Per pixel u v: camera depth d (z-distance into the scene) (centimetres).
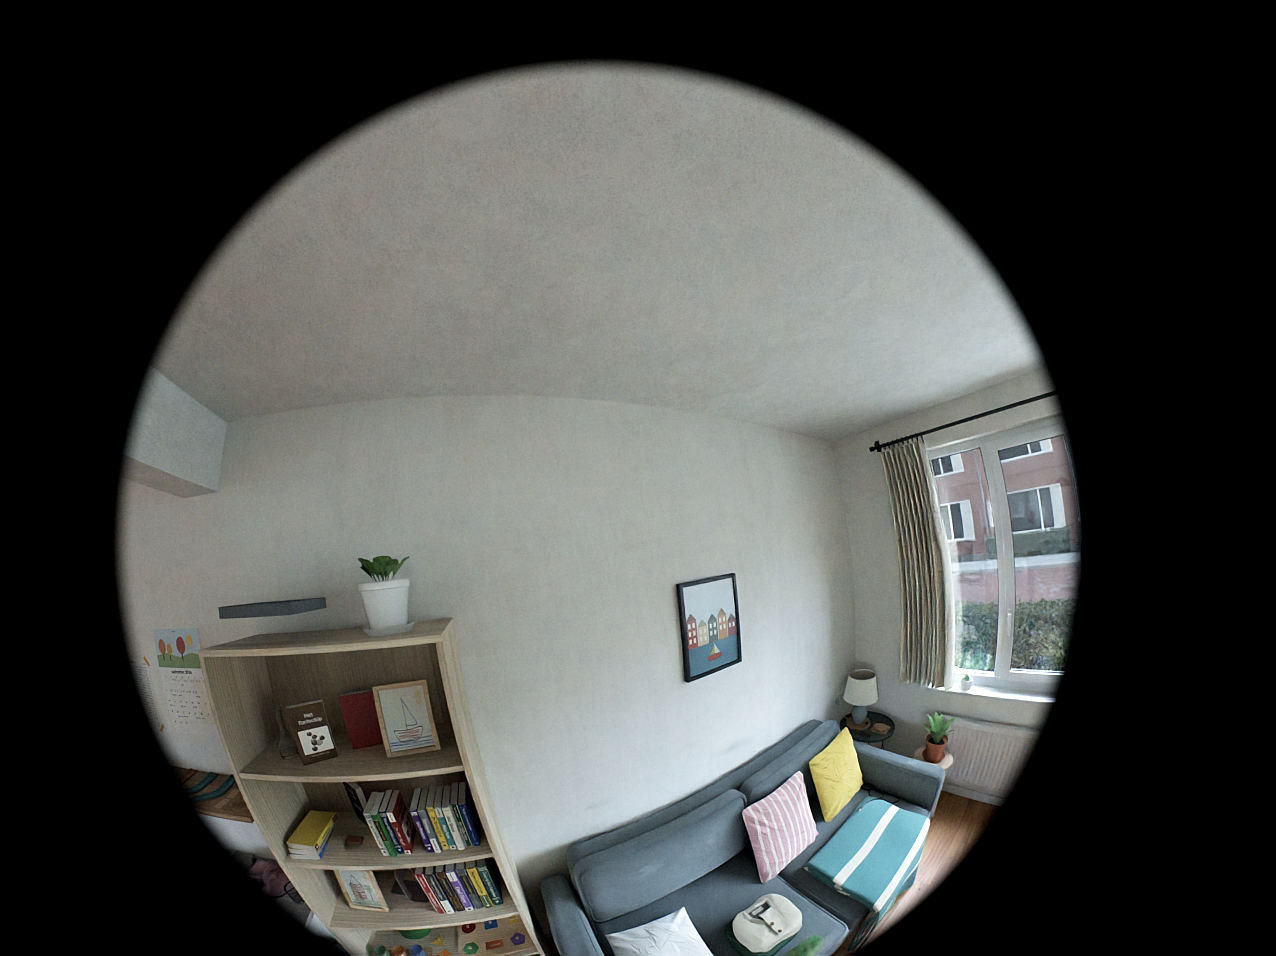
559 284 59.8
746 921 56.4
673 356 94.4
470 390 99.9
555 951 75.0
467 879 61.3
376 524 87.9
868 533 173.5
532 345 81.9
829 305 63.1
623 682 113.7
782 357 93.1
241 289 28.8
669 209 40.4
